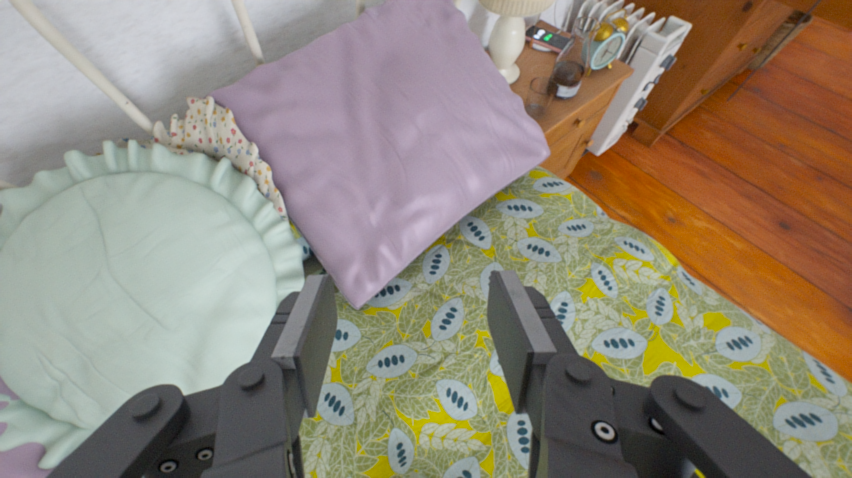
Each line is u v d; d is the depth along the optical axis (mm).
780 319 1264
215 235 497
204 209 505
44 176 493
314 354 91
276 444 59
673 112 1498
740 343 565
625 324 565
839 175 1532
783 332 1242
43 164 619
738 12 1160
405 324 581
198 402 74
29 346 447
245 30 524
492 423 504
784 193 1507
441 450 494
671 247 1423
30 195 491
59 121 592
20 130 568
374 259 548
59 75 552
